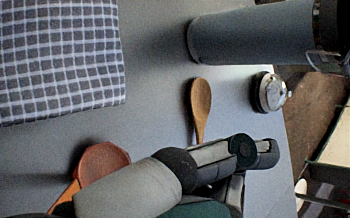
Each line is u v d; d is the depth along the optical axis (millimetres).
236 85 506
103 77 260
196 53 406
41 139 286
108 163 332
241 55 354
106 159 329
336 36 249
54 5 221
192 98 426
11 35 203
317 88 2912
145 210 88
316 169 2847
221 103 481
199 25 393
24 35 210
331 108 3316
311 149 2916
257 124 562
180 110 421
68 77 237
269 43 312
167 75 400
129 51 356
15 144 266
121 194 89
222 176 122
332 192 3797
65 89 234
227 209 103
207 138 464
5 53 203
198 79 428
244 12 340
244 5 505
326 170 2742
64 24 230
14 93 204
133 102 366
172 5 397
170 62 402
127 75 357
